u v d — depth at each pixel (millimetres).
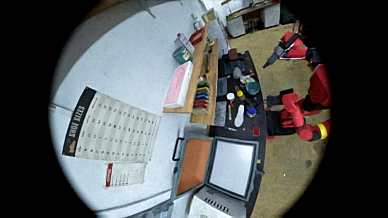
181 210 533
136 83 352
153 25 388
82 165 137
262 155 514
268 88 1279
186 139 467
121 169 257
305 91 741
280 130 842
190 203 625
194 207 448
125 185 249
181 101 354
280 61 1185
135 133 341
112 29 210
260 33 1743
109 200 168
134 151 325
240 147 568
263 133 580
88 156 163
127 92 317
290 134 719
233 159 562
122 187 236
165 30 475
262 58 1528
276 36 1327
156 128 441
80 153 142
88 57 165
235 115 831
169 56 525
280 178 644
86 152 161
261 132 595
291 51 294
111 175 215
